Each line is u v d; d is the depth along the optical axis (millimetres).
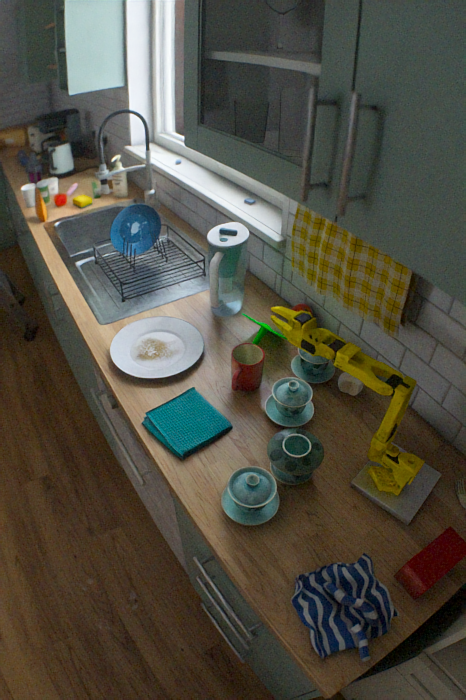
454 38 340
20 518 1713
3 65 2938
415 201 488
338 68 493
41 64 2423
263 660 980
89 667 1252
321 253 1074
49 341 2624
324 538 823
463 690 599
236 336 1289
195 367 1187
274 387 1036
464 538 804
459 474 933
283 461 857
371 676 896
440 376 971
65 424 2144
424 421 1059
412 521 846
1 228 3374
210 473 939
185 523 1042
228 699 1202
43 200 2005
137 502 1839
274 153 686
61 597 1462
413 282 907
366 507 877
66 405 2240
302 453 866
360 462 967
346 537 824
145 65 1854
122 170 1670
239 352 1128
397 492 870
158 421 1031
